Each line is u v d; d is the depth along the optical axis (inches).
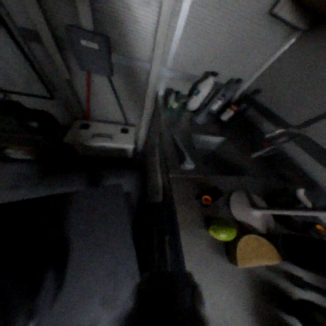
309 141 17.06
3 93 24.76
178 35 18.73
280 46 20.95
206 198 13.12
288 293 9.46
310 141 16.96
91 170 45.48
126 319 2.52
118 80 24.86
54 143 31.00
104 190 15.59
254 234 11.20
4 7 15.11
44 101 28.50
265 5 16.40
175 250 12.57
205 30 18.42
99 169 46.58
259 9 16.71
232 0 15.81
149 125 39.49
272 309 8.60
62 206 13.31
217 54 21.55
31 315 7.71
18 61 20.16
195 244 10.05
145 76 24.43
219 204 13.18
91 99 28.78
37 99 27.87
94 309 9.44
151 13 16.44
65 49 19.45
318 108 16.56
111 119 35.75
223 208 12.98
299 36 19.12
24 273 8.75
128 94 28.12
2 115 24.23
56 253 10.89
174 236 12.39
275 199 14.29
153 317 2.18
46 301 8.22
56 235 11.66
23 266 8.94
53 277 8.97
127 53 20.57
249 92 26.81
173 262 12.67
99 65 20.48
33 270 8.94
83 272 10.55
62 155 44.39
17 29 16.91
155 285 2.54
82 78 24.03
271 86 22.53
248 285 9.15
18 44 17.51
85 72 23.01
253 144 24.49
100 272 10.81
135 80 25.09
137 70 23.26
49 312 8.31
